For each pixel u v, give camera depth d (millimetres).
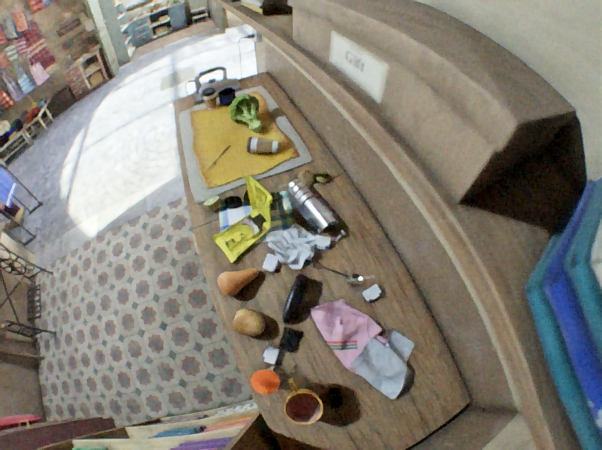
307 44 265
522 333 113
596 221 87
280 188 885
